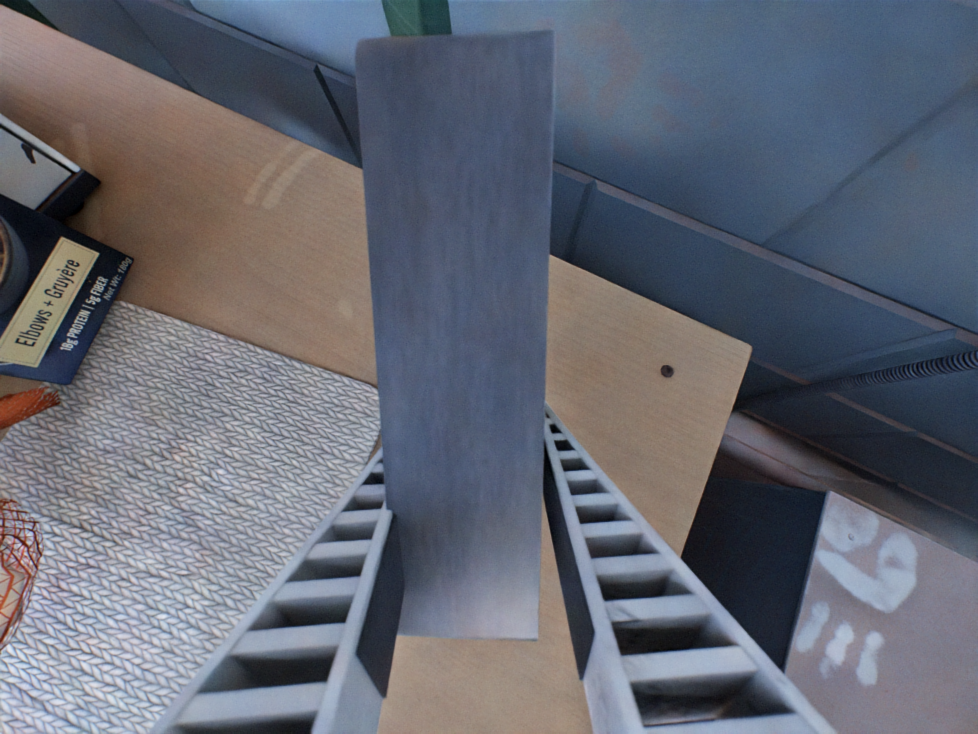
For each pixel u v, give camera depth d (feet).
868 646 0.866
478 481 0.260
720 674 0.174
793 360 1.596
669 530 0.700
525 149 0.214
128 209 0.914
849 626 0.878
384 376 0.249
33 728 0.612
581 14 0.828
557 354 0.801
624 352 0.801
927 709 0.832
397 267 0.233
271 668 0.202
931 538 2.752
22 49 1.072
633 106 0.954
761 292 1.326
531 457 0.254
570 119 1.077
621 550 0.256
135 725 0.612
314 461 0.729
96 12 1.839
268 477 0.721
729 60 0.773
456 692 0.631
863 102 0.729
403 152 0.219
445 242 0.228
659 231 1.301
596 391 0.777
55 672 0.634
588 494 0.278
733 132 0.893
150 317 0.819
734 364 0.792
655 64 0.845
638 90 0.914
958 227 0.844
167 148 0.967
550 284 0.848
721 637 0.195
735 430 2.724
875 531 0.935
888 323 1.177
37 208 0.831
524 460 0.255
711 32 0.746
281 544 0.687
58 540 0.692
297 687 0.174
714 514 1.390
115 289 0.811
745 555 1.150
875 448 1.947
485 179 0.219
